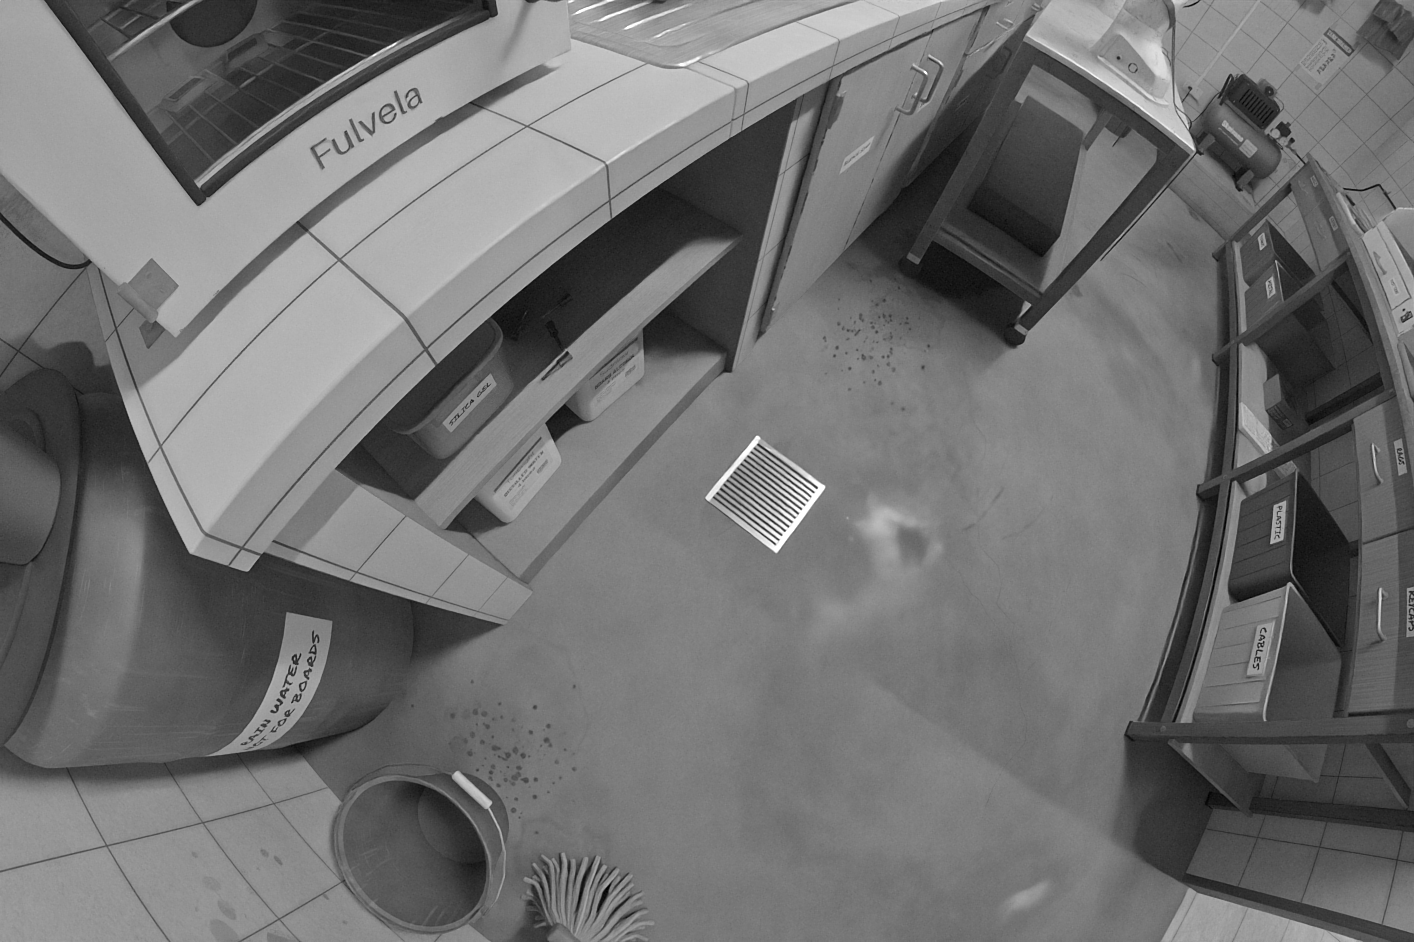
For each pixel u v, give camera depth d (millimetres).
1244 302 1458
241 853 513
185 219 226
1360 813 461
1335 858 473
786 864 901
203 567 432
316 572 679
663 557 1111
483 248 331
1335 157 1261
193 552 244
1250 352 1344
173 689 373
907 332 1368
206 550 254
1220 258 1819
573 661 1023
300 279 316
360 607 785
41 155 114
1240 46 1303
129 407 270
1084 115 2124
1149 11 557
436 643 1009
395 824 792
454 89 345
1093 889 865
